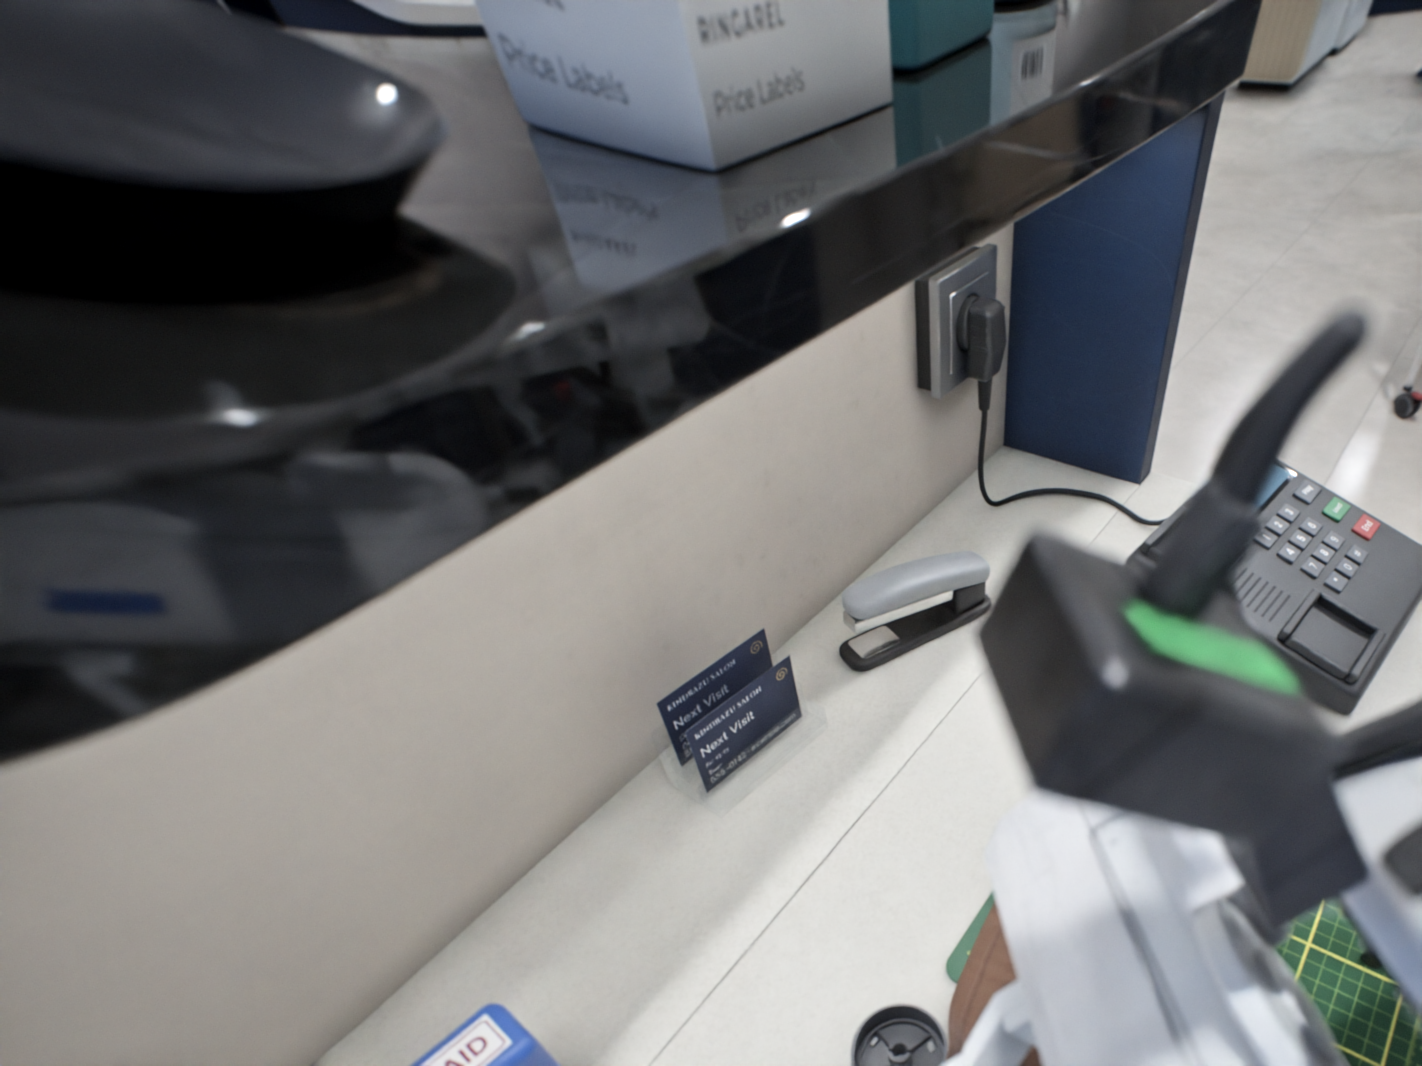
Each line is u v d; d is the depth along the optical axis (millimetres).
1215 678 113
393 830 399
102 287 203
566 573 428
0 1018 318
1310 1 4647
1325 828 143
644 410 245
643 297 230
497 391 205
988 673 131
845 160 308
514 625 413
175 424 171
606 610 460
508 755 441
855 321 547
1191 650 116
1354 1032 422
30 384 174
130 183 193
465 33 1996
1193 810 120
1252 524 115
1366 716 572
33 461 158
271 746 337
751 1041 420
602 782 511
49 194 193
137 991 340
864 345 565
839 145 321
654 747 539
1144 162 595
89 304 197
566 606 436
